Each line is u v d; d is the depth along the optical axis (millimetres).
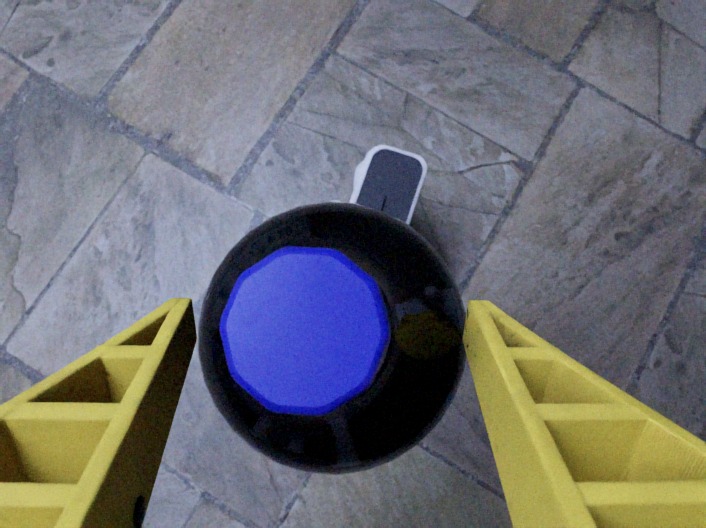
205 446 429
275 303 77
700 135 478
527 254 458
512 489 84
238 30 501
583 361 440
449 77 490
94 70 493
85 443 80
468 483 422
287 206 467
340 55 495
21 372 441
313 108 485
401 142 478
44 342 445
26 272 457
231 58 495
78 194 470
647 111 483
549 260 457
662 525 69
